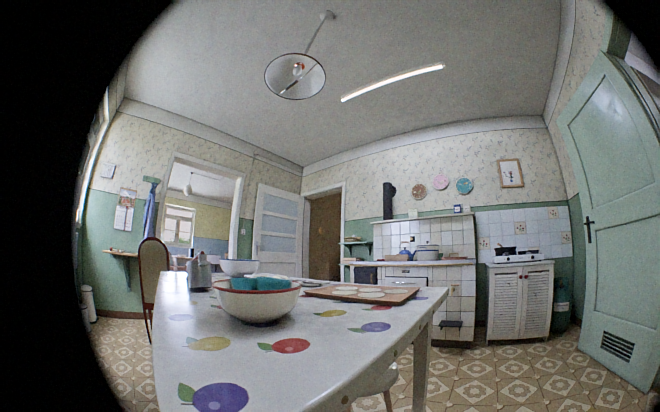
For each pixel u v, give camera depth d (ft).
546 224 5.916
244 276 2.731
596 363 2.000
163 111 3.110
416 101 6.745
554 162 5.814
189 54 1.775
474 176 7.384
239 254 7.913
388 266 6.311
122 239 2.161
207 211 15.110
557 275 5.533
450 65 4.714
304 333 0.782
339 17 2.883
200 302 0.904
